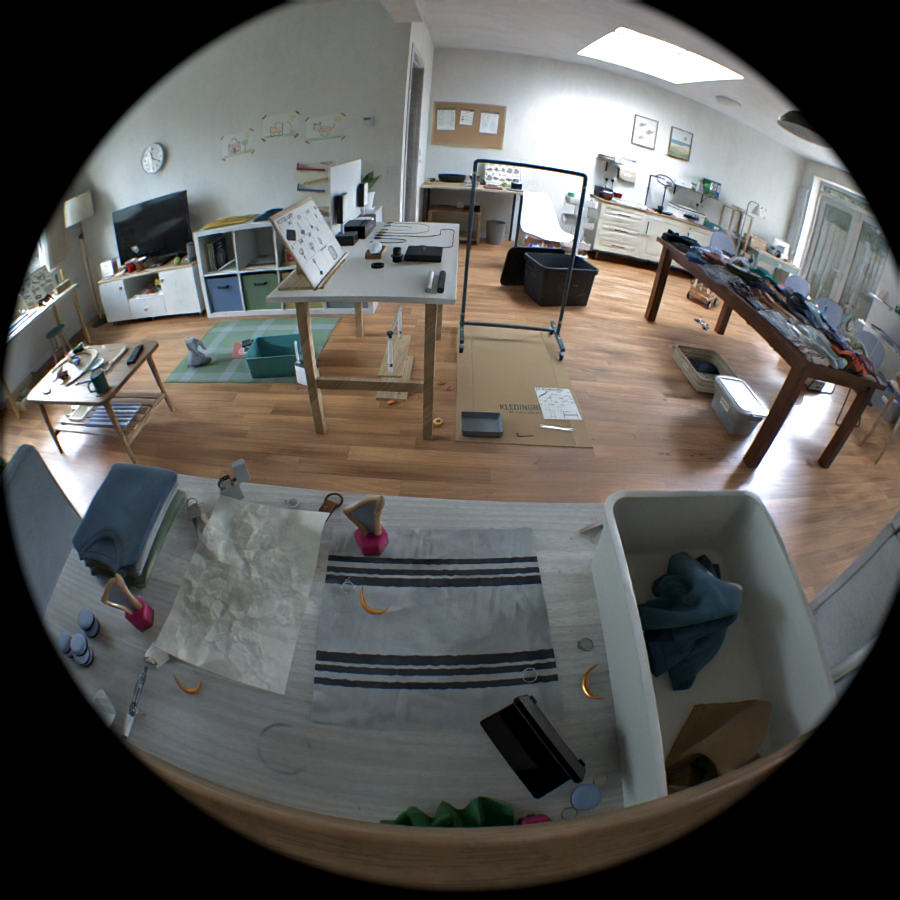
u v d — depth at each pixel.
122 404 1.719
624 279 4.186
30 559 0.775
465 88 3.594
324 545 0.577
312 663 0.436
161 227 2.476
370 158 2.497
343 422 2.008
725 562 0.571
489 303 3.229
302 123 2.249
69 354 1.614
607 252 4.973
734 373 2.569
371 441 1.921
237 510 0.603
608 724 0.392
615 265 4.596
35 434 1.659
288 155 2.412
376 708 0.402
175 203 2.364
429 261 1.677
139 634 0.400
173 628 0.422
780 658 0.380
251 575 0.518
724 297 2.199
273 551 0.556
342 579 0.537
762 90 1.865
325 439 1.906
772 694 0.365
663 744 0.357
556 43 2.593
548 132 3.954
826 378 1.557
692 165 4.004
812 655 0.323
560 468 1.874
